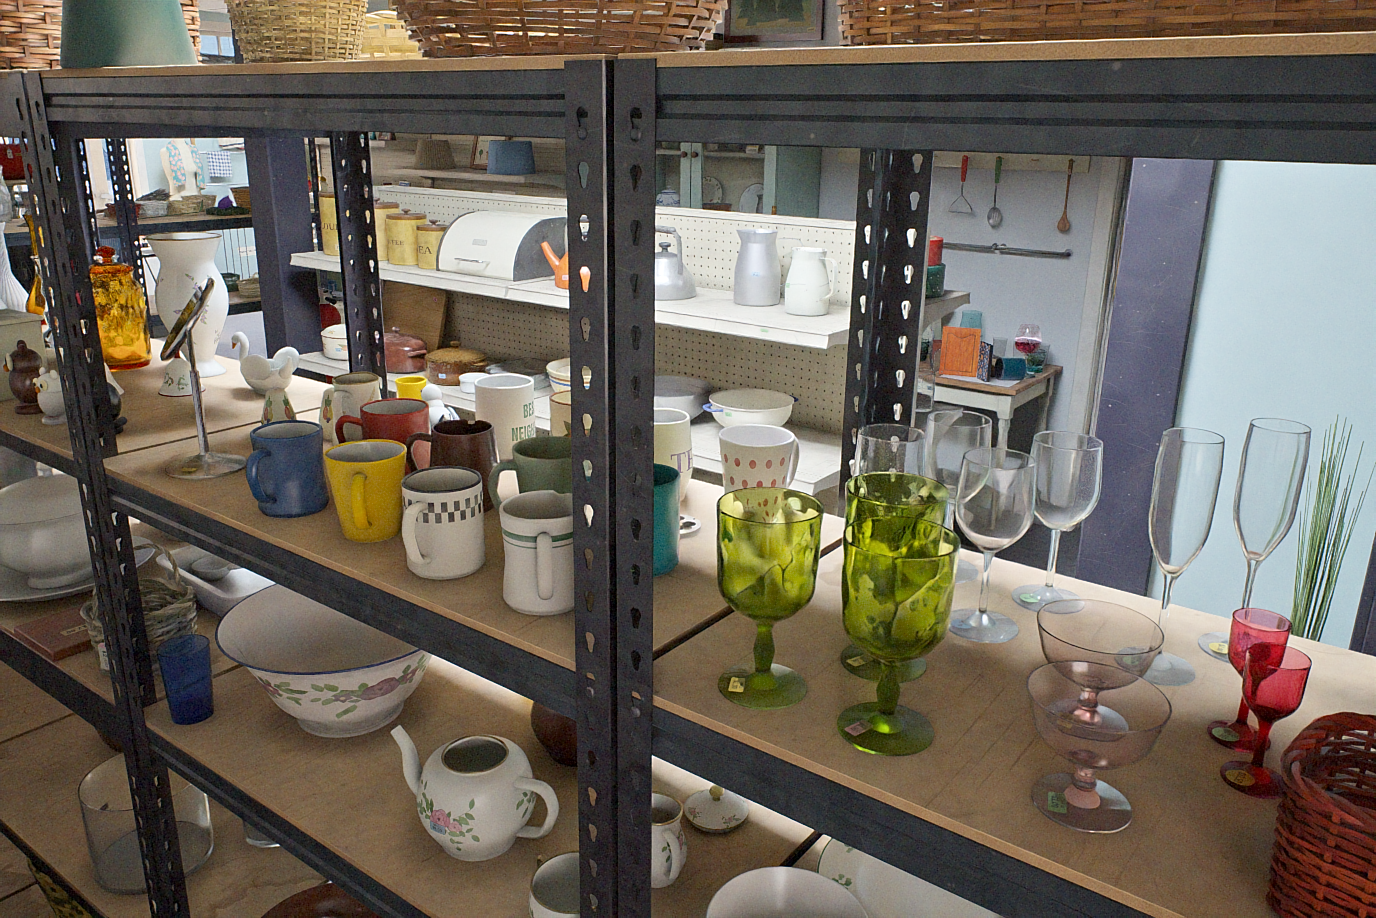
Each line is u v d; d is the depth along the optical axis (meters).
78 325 1.326
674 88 0.707
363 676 1.378
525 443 1.185
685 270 2.881
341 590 1.111
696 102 0.703
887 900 1.115
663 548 1.069
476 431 1.267
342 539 1.161
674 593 1.042
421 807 1.209
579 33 0.800
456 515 1.044
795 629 0.973
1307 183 1.823
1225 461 2.008
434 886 1.186
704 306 2.769
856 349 1.184
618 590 0.851
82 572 1.915
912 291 1.127
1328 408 1.884
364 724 1.468
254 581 1.930
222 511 1.236
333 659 1.596
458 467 1.103
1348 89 0.485
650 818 0.893
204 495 1.286
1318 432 1.902
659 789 1.364
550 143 6.113
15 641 1.746
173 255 1.772
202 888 1.860
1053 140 0.568
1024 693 0.870
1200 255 1.935
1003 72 0.576
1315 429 1.904
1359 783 0.671
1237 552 2.033
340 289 7.414
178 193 9.798
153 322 4.499
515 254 3.122
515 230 3.169
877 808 0.747
